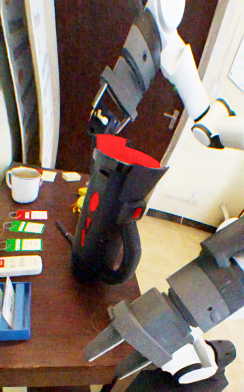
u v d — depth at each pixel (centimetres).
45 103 76.5
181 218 250.2
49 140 102.8
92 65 130.0
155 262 197.0
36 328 42.7
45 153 89.7
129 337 28.6
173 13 45.1
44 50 85.9
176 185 211.7
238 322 199.4
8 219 54.5
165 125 166.2
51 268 51.4
